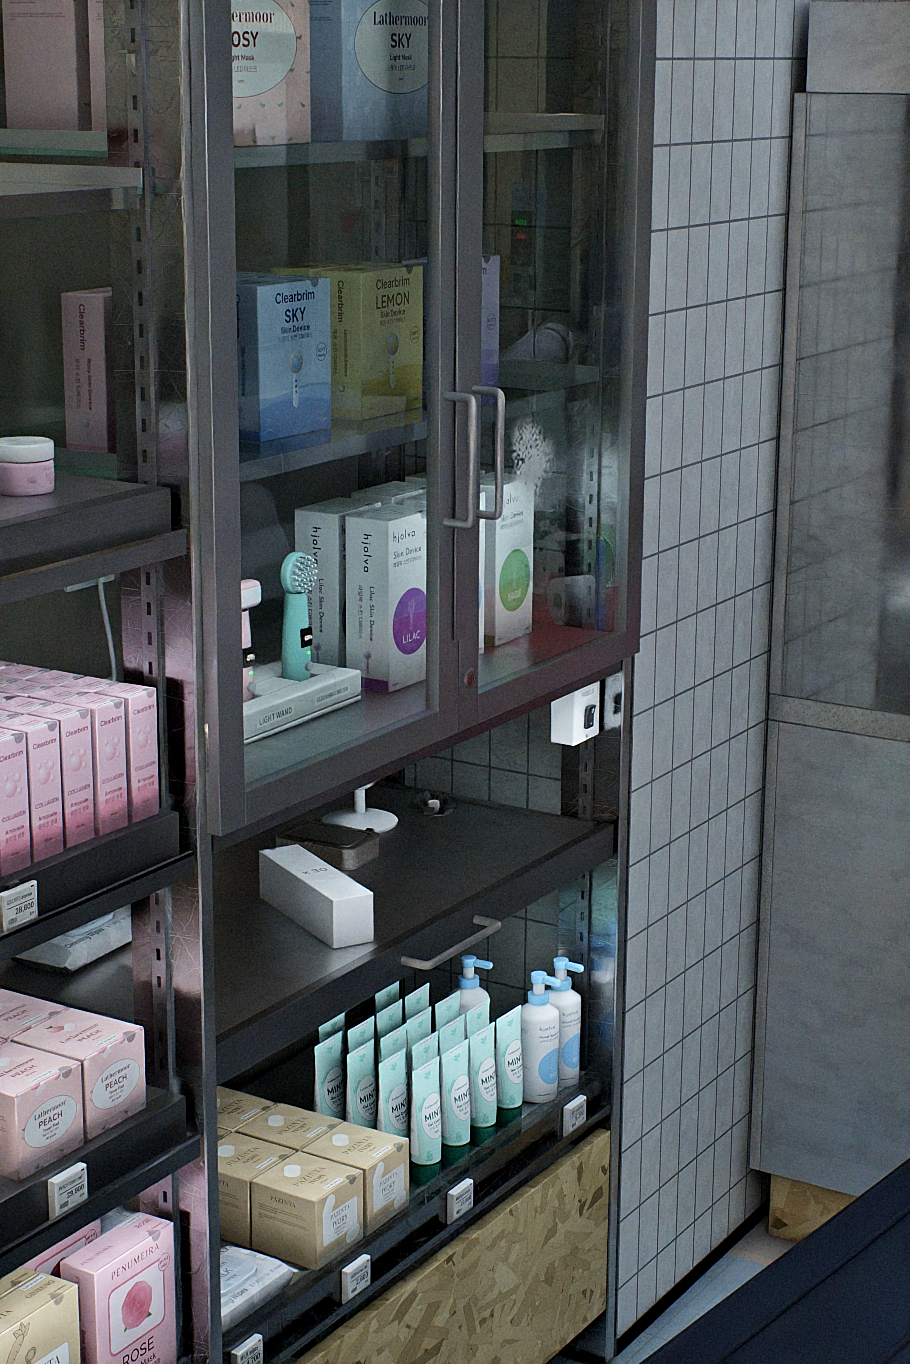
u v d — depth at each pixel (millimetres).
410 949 2775
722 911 3516
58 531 2166
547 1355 3230
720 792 3449
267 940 2775
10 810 2184
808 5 3325
